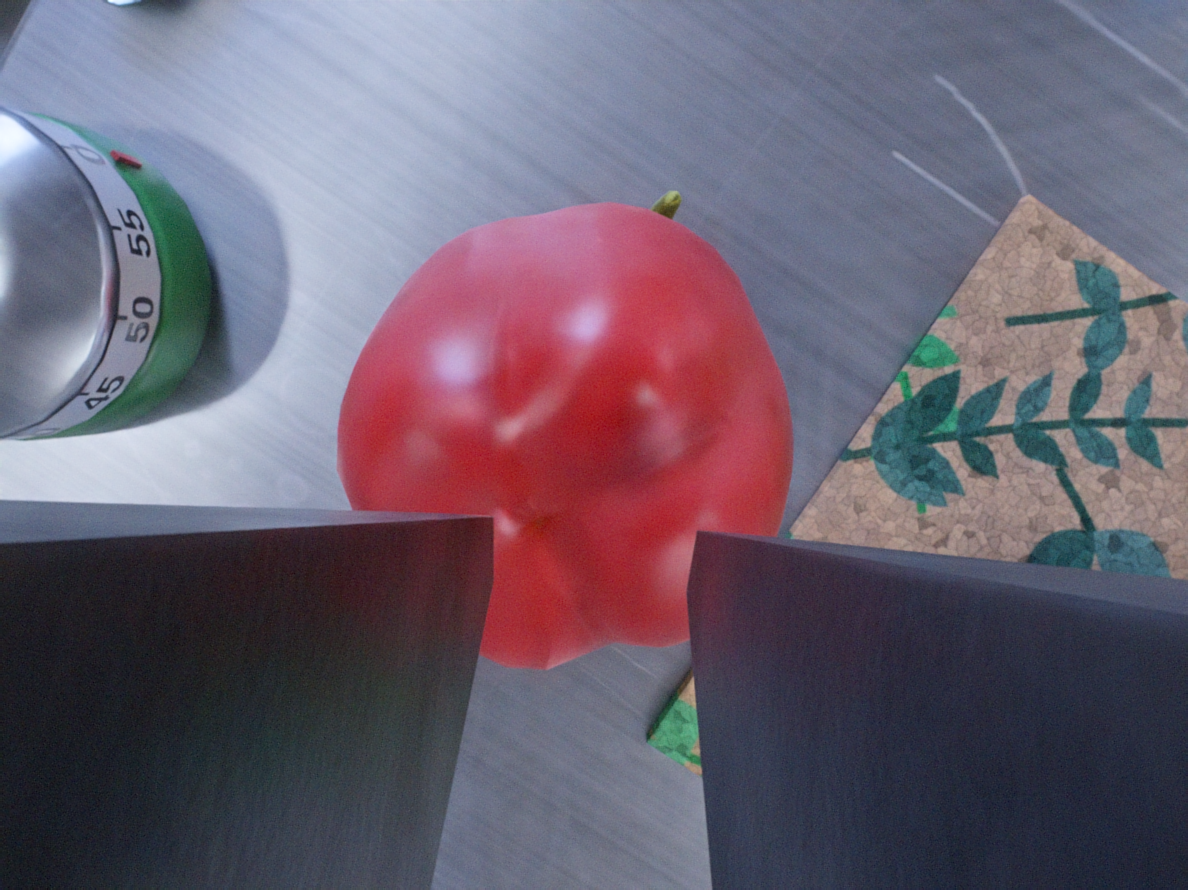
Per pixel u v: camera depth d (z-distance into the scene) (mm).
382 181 187
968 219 186
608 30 182
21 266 148
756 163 185
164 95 186
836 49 182
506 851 206
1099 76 182
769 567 61
